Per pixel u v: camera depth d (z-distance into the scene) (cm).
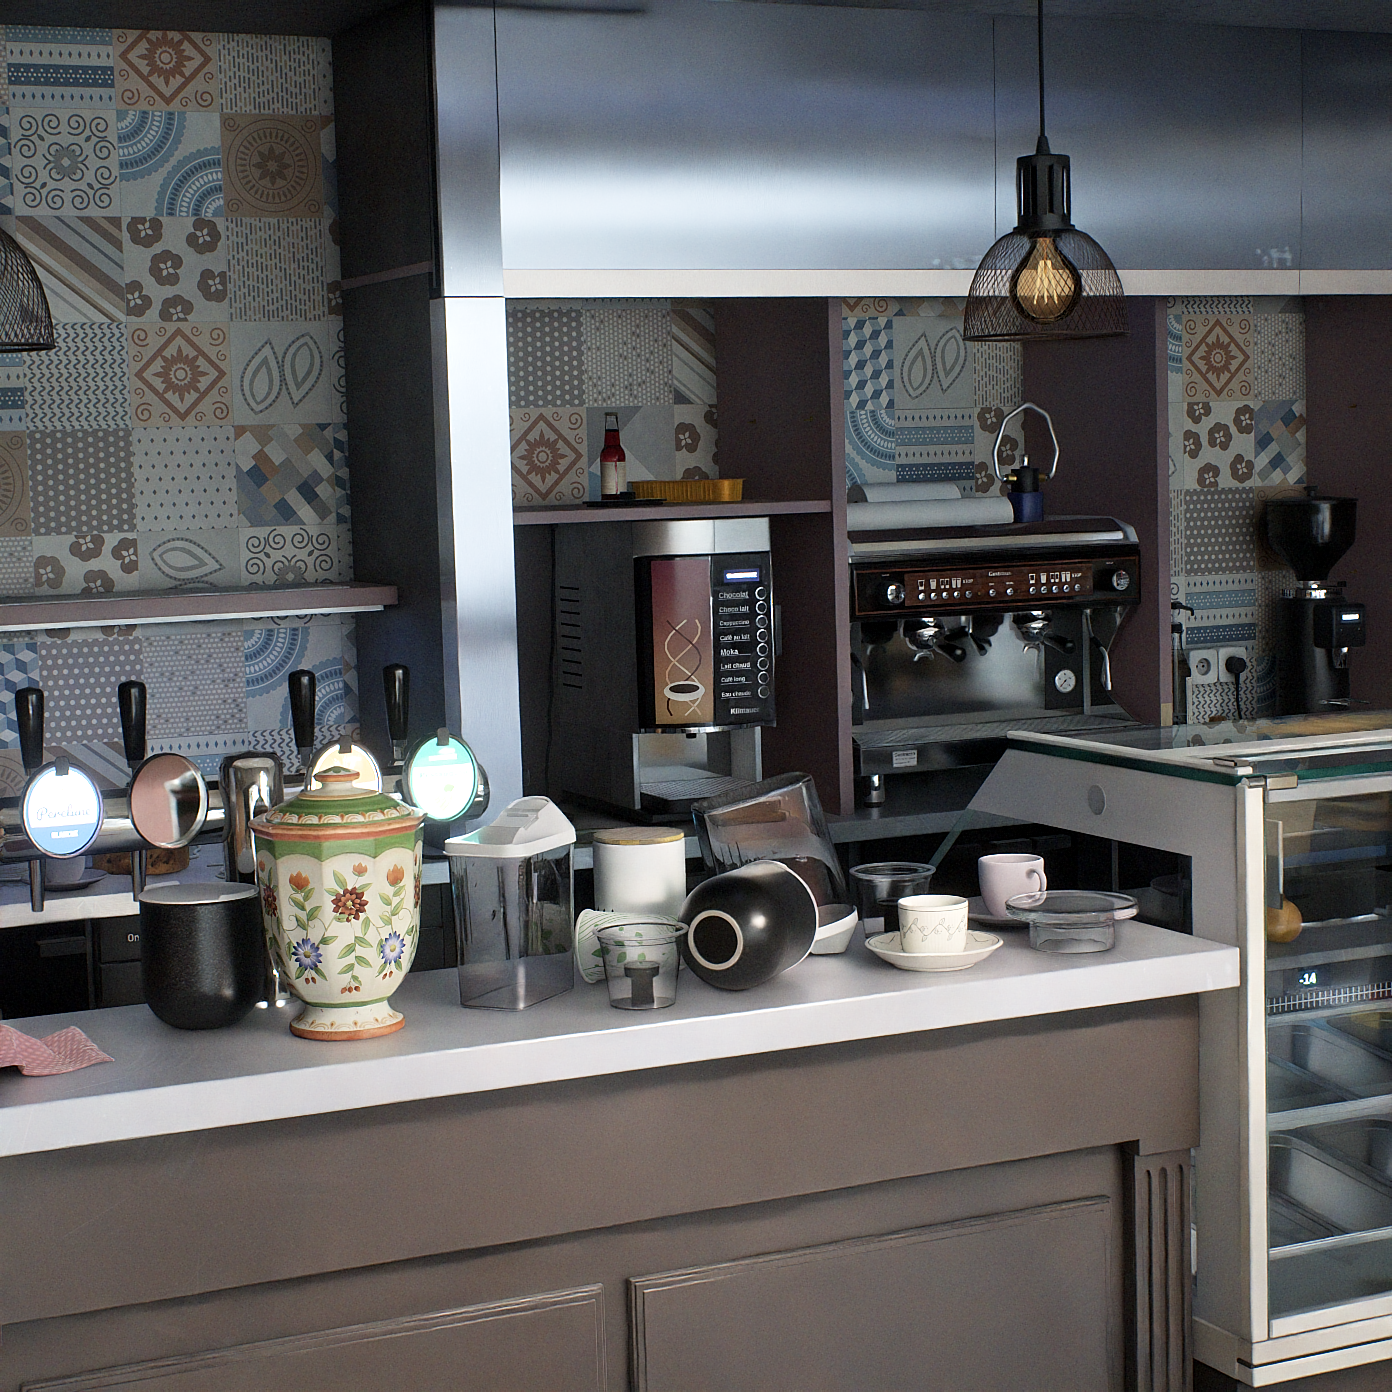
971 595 536.6
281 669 526.6
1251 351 620.1
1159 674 554.4
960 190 516.9
